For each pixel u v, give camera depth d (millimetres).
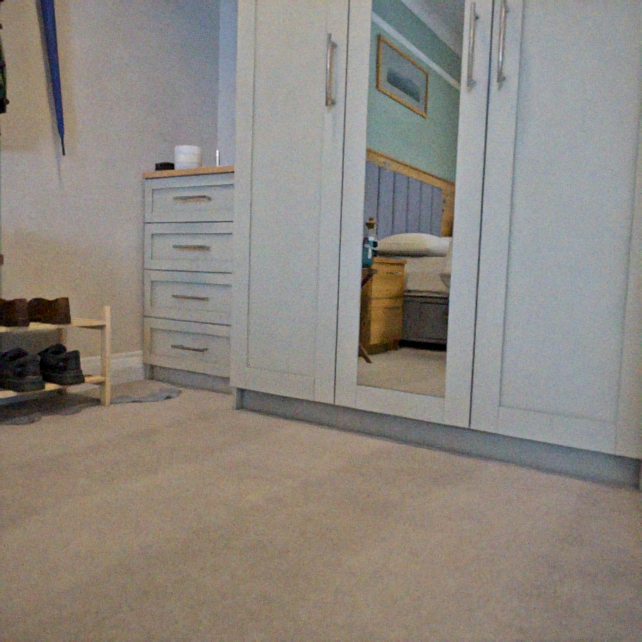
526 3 1427
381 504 1239
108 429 1723
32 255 2041
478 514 1205
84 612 823
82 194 2189
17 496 1216
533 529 1142
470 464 1519
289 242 1837
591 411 1393
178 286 2329
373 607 859
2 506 1164
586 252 1382
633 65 1312
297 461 1496
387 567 977
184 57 2560
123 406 2003
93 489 1267
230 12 2691
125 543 1029
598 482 1418
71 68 2114
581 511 1238
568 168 1394
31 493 1234
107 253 2300
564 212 1404
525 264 1458
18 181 1981
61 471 1368
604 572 985
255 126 1886
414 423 1685
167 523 1114
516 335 1478
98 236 2260
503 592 912
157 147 2471
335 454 1563
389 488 1332
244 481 1344
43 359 1892
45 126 2047
